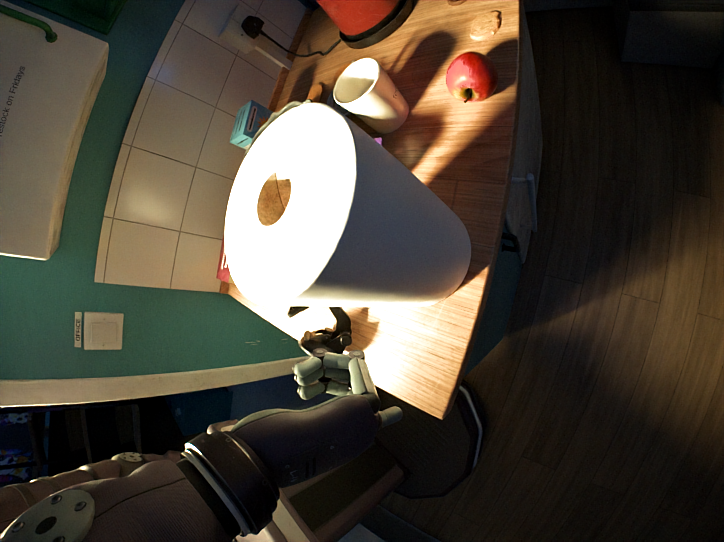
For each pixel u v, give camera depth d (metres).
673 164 0.633
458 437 0.850
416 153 0.374
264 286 0.165
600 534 0.593
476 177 0.316
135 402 1.548
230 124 0.576
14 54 0.165
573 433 0.783
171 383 0.584
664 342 0.627
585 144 0.868
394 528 1.074
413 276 0.210
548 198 0.965
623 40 0.650
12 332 0.304
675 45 0.508
